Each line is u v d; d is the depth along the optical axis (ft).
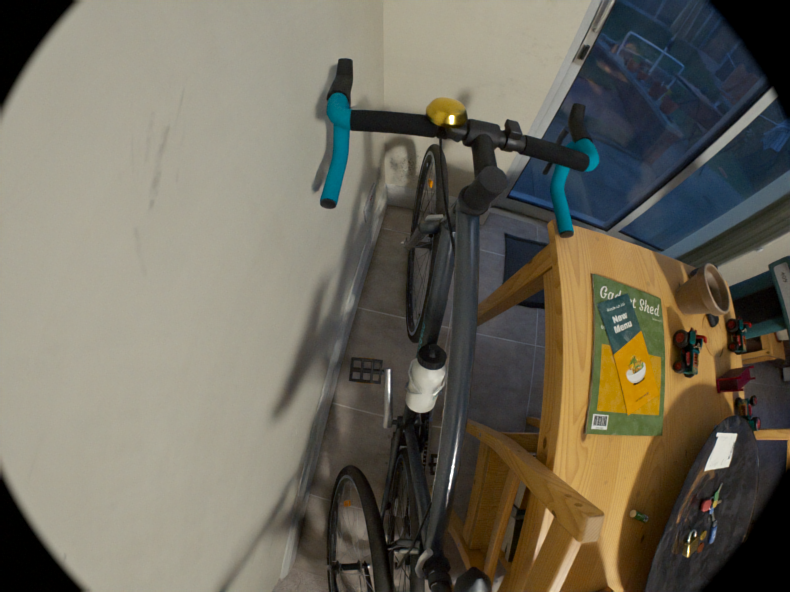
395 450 2.231
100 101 0.259
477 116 2.404
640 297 1.222
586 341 1.150
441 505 0.890
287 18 0.669
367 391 3.313
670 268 1.325
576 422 1.011
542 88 1.843
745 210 1.639
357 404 3.251
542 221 4.282
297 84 0.955
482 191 0.841
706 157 1.718
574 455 0.954
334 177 1.241
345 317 3.203
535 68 1.680
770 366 3.088
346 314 3.219
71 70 0.165
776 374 2.963
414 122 0.895
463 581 0.464
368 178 2.803
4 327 0.164
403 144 3.067
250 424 1.275
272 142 0.959
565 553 0.471
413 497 1.482
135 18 0.220
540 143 0.905
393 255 3.989
